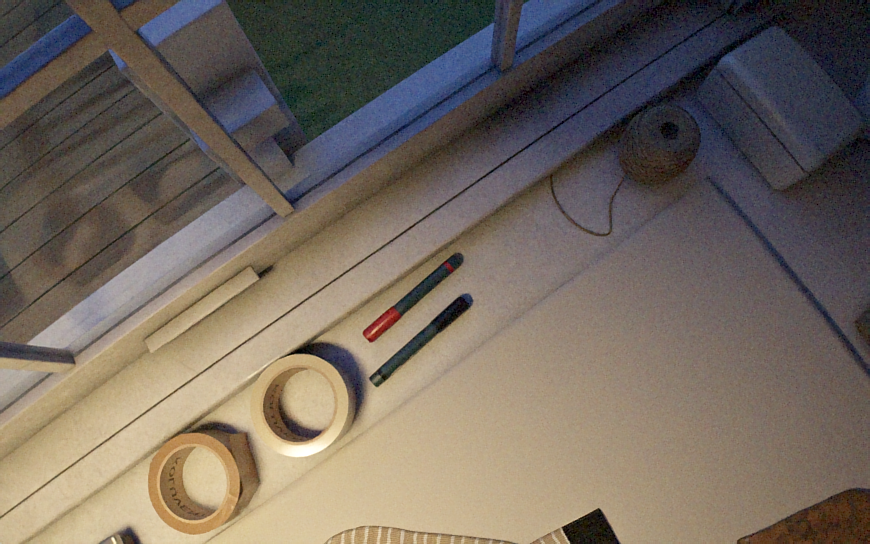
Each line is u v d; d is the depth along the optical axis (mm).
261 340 557
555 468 528
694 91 623
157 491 511
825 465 508
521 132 592
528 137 590
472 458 535
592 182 605
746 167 597
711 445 522
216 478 557
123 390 554
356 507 531
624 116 589
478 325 576
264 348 555
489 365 555
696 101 620
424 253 567
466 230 575
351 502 533
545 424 538
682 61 600
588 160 611
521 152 587
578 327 558
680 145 530
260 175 421
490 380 551
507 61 516
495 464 532
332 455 544
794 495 504
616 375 544
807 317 543
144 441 541
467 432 541
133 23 238
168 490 525
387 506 530
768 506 504
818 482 505
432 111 525
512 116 597
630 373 544
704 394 534
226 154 371
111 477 536
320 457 555
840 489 501
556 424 537
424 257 568
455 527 521
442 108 525
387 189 586
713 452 520
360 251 572
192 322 527
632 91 595
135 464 549
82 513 556
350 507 532
